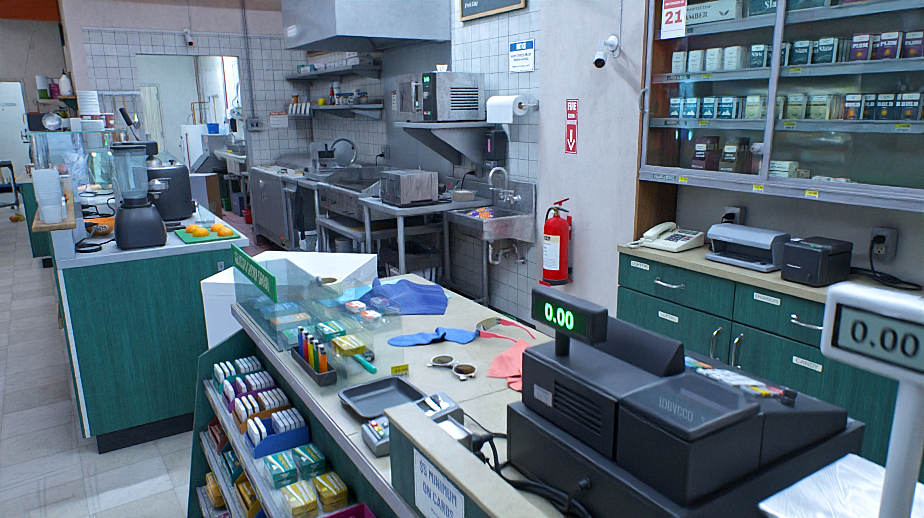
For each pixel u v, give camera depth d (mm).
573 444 926
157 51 6320
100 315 2747
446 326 1760
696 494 783
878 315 587
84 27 5961
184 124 12884
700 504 783
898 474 595
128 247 2795
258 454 1514
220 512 1884
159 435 2987
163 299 2870
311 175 5476
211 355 1952
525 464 1030
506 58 3961
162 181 3262
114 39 6109
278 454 1458
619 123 3225
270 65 6915
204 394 1964
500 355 1540
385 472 1060
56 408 3316
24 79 10443
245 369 1894
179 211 3489
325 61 6644
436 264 4264
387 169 5431
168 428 3003
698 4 2519
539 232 3915
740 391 855
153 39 6282
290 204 6030
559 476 954
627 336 990
